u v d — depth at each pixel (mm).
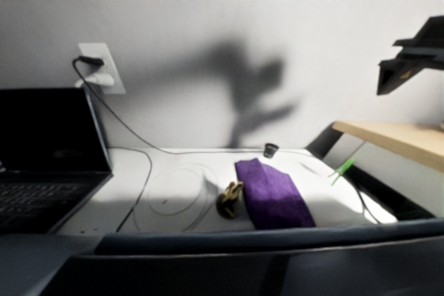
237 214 200
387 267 53
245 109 332
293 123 365
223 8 205
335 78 284
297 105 328
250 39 234
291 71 273
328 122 366
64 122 221
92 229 173
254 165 288
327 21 217
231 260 56
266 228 175
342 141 354
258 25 221
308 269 53
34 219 168
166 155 363
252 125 366
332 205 224
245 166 302
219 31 225
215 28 222
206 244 72
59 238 76
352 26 221
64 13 197
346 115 351
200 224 188
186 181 270
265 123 363
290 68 269
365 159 301
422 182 208
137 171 294
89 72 260
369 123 328
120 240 72
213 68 266
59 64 246
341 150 357
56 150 240
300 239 76
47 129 224
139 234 76
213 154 376
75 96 207
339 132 392
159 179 272
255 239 75
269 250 72
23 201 192
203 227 184
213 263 54
